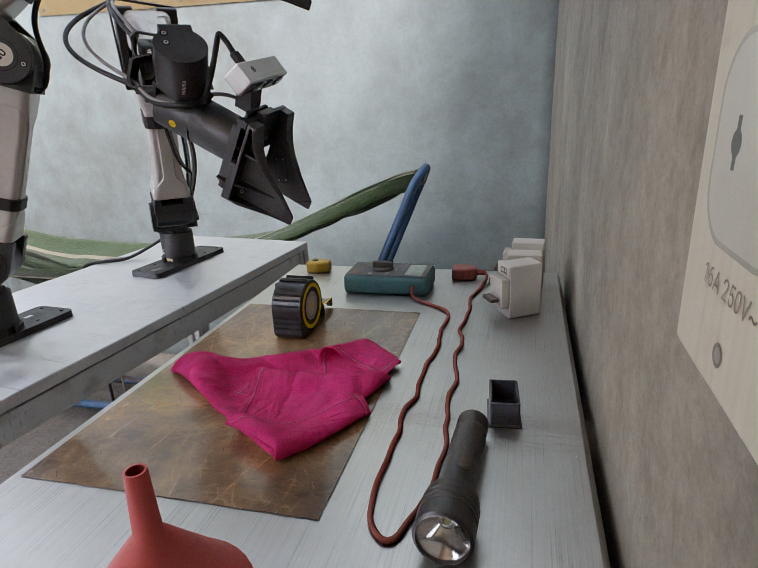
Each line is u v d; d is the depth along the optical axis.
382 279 0.914
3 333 0.752
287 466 0.496
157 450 0.529
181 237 1.073
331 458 0.504
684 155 0.283
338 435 0.538
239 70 0.581
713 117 0.137
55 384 0.669
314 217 1.621
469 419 0.505
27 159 0.722
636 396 0.370
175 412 0.594
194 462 0.509
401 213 1.603
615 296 0.465
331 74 2.045
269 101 2.138
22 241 0.767
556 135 1.520
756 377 0.106
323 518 0.434
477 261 2.138
